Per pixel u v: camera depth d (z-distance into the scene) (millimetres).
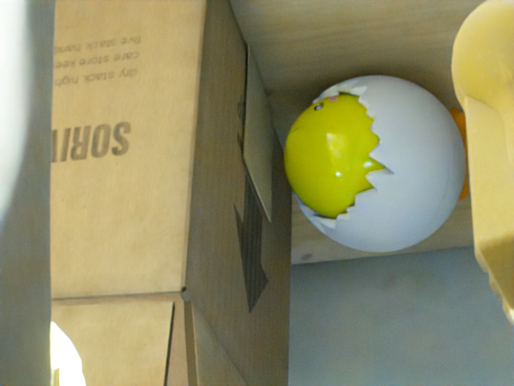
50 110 100
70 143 342
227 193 365
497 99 132
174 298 481
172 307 304
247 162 394
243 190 391
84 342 302
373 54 423
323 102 409
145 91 345
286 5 400
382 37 413
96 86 351
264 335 408
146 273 310
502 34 131
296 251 569
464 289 565
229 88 381
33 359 83
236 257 371
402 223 401
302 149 402
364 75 435
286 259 467
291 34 414
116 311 306
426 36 411
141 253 314
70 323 307
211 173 345
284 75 437
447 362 547
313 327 579
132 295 310
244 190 393
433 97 415
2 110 89
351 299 581
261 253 415
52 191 333
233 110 385
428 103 406
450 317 559
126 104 344
